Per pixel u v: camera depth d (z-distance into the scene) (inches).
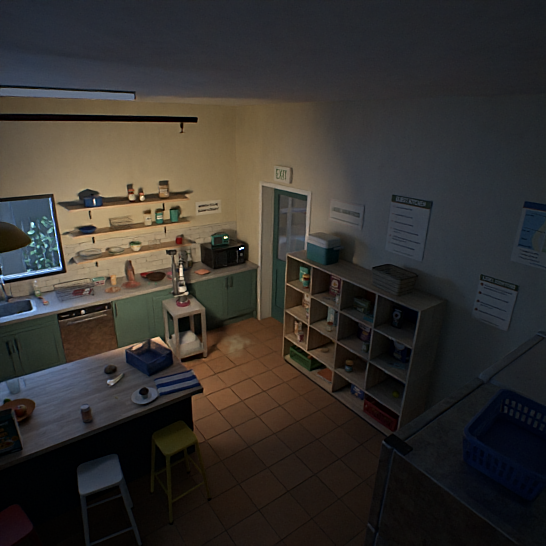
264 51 56.56
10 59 64.50
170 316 204.20
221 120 213.55
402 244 143.74
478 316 124.85
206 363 194.09
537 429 61.14
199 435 148.45
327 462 137.49
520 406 68.23
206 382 179.67
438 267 133.70
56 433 100.37
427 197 131.96
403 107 132.47
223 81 96.45
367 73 76.19
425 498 55.34
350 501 122.75
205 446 143.33
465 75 73.49
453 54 54.01
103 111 177.59
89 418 104.33
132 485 126.41
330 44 50.60
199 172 215.27
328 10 35.75
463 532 50.94
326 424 155.55
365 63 64.55
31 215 307.81
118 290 187.25
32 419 104.83
